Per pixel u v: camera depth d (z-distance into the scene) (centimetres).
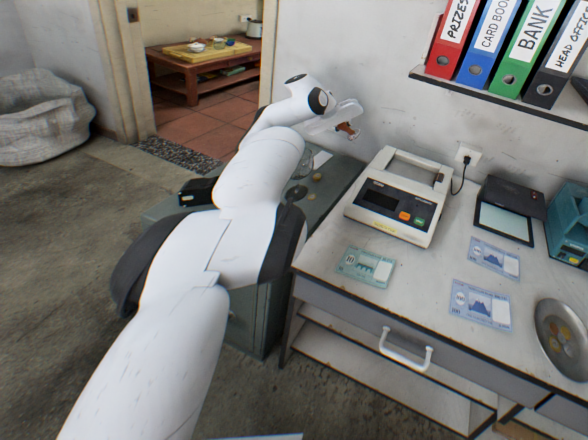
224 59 196.9
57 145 128.6
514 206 75.8
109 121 145.4
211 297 29.2
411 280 60.4
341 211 72.9
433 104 91.1
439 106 90.7
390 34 86.4
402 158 86.7
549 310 60.3
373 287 57.4
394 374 79.6
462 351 52.8
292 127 111.7
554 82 48.7
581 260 71.7
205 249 32.7
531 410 64.7
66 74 140.8
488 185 80.4
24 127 116.9
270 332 77.1
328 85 99.6
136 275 29.4
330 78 98.3
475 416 71.8
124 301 28.1
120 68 131.5
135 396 22.8
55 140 127.7
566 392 48.4
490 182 81.8
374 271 60.0
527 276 67.3
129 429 22.0
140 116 147.3
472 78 52.4
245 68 242.8
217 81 211.5
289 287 77.3
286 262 35.6
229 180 37.4
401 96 93.2
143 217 69.1
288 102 68.3
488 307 58.6
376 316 56.4
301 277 58.7
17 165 119.1
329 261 60.3
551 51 47.0
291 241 36.8
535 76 49.2
